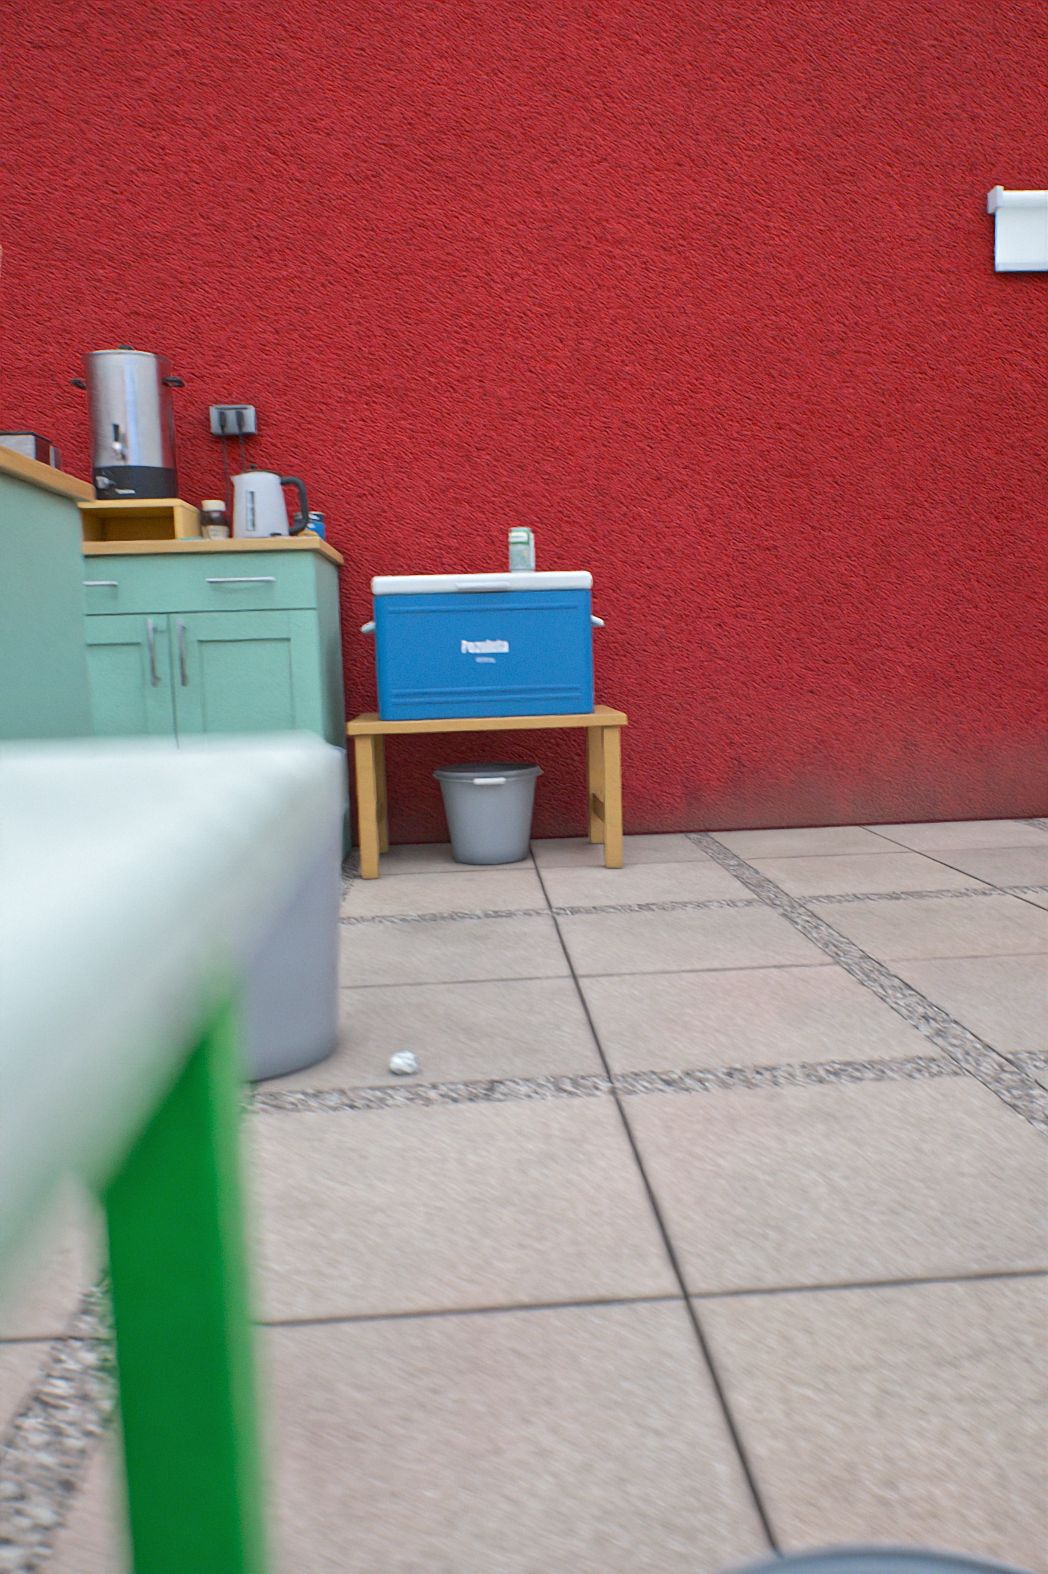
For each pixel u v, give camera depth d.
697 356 3.550
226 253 3.428
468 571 3.579
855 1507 0.821
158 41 3.351
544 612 3.092
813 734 3.708
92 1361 1.023
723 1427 0.909
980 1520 0.806
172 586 2.967
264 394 3.480
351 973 2.222
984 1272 1.117
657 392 3.555
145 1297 0.338
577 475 3.567
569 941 2.410
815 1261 1.147
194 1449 0.344
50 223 3.387
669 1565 0.775
